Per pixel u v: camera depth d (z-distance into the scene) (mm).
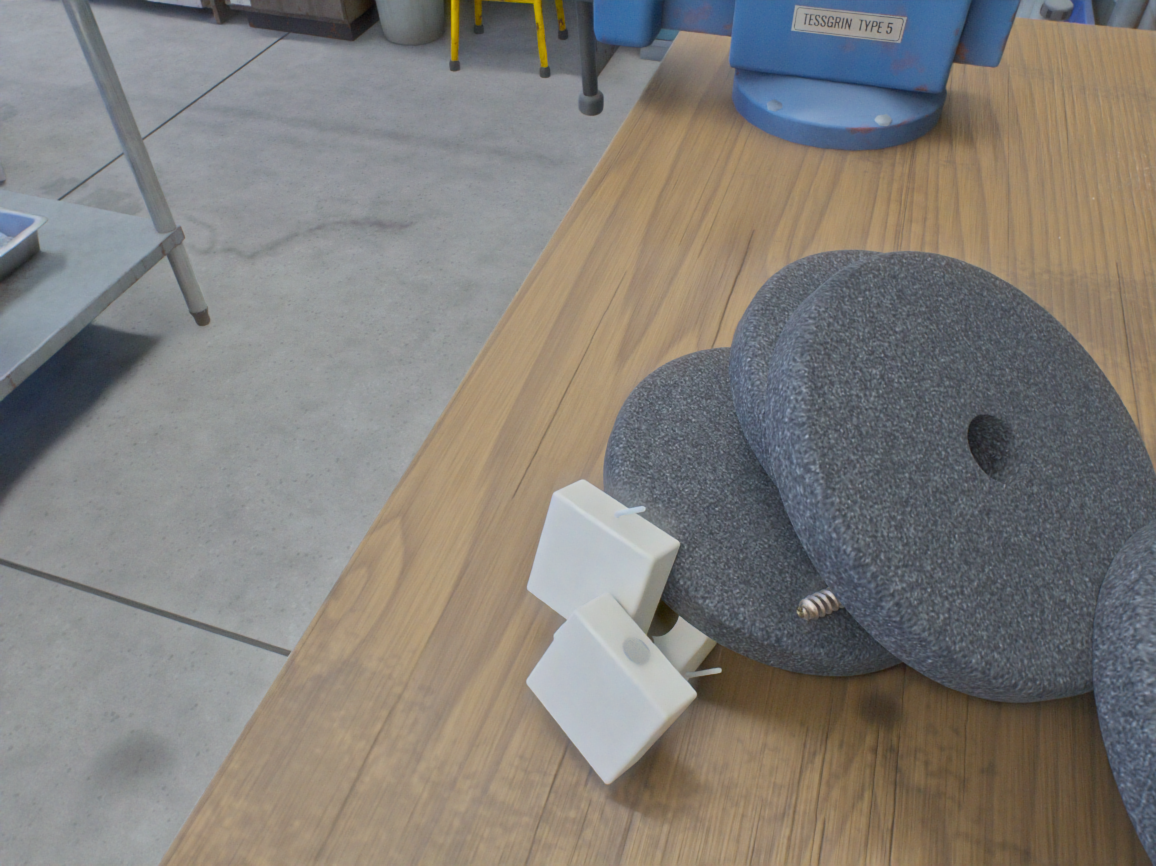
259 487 1558
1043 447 289
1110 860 285
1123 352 455
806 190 568
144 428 1664
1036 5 1642
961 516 262
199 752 1224
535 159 2343
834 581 251
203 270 2013
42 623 1371
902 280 294
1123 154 593
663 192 568
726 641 308
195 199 2225
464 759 310
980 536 262
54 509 1530
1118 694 245
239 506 1529
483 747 313
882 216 546
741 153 602
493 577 363
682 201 561
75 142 2436
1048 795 299
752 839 290
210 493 1550
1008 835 290
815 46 593
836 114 595
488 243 2074
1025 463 283
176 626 1364
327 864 287
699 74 687
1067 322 472
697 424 355
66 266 1632
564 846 290
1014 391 294
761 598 307
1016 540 267
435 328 1858
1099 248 519
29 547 1474
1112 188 564
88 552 1465
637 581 295
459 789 303
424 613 352
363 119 2511
